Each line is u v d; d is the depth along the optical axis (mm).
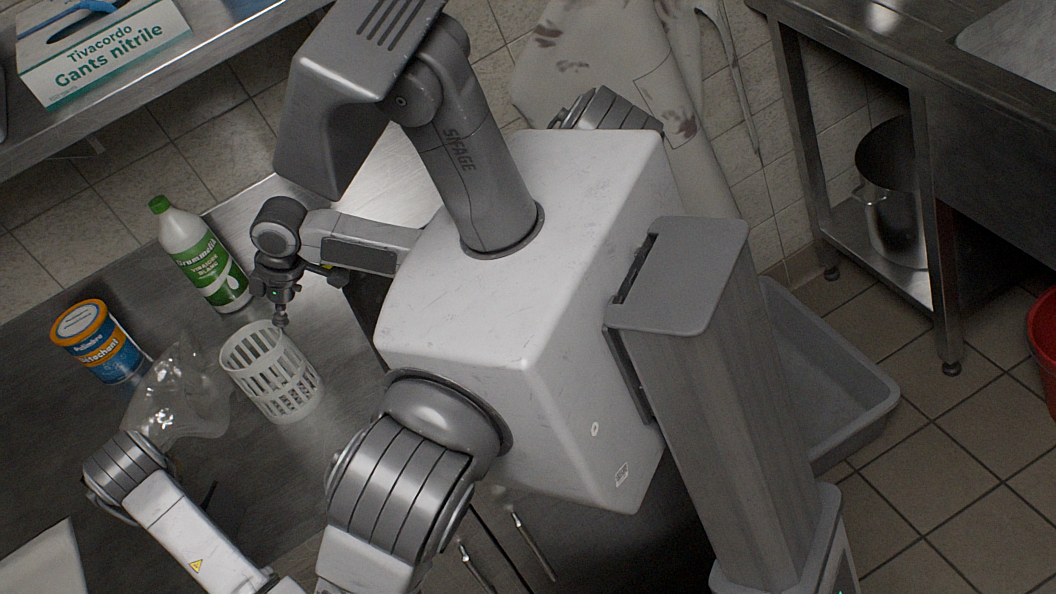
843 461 2189
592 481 851
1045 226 1619
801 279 2597
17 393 1815
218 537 1049
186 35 1340
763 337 876
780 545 989
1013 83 1540
